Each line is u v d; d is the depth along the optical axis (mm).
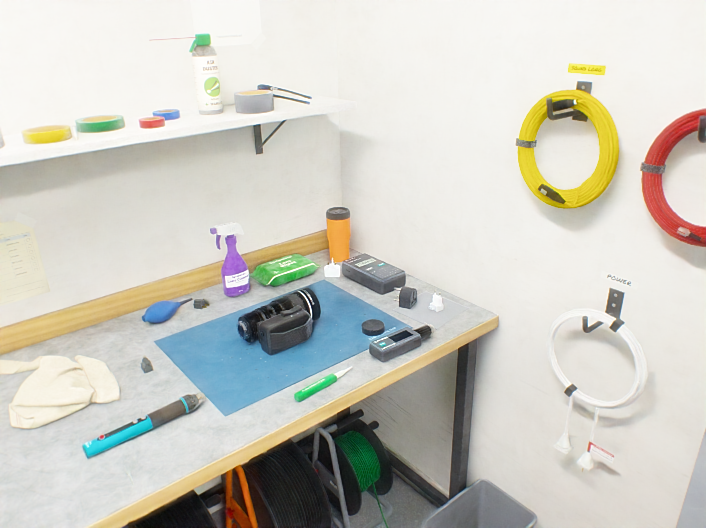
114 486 1050
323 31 1800
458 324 1554
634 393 1276
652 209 1145
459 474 1826
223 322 1590
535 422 1631
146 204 1609
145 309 1674
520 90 1370
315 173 1951
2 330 1447
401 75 1661
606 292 1341
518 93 1376
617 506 1486
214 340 1504
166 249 1690
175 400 1280
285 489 1757
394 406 2168
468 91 1491
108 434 1137
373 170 1879
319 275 1858
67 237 1501
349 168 1975
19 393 1270
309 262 1835
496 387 1714
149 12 1458
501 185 1493
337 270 1834
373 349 1405
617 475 1460
